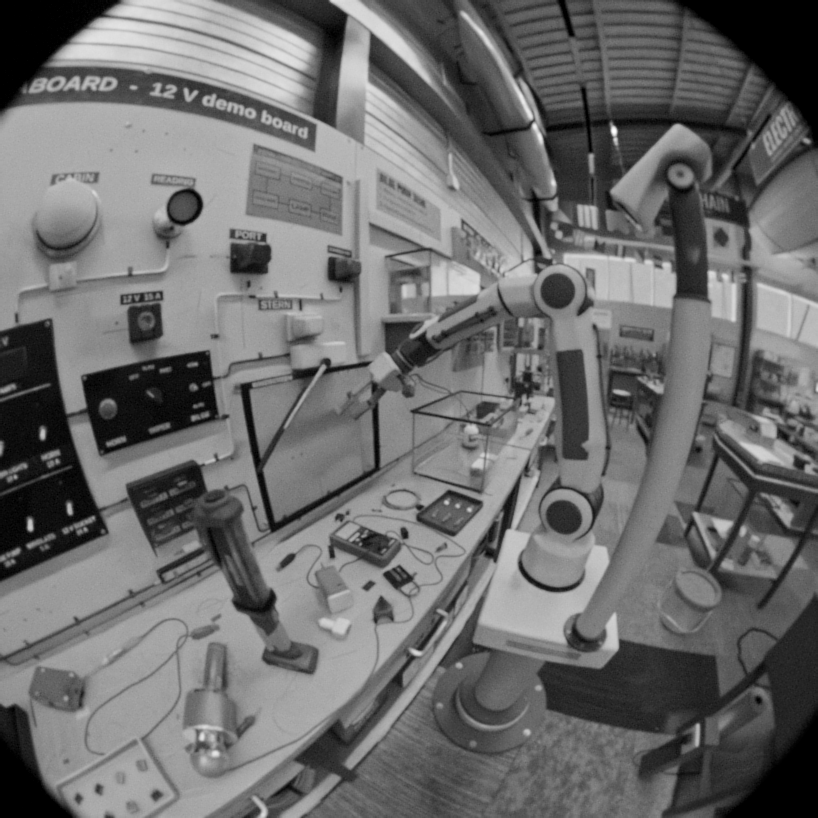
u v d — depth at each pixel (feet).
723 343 12.467
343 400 2.370
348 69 1.931
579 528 1.442
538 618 1.405
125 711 0.590
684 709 1.511
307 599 1.693
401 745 2.197
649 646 2.806
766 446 2.748
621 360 18.186
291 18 1.174
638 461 9.441
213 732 0.623
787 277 6.457
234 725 0.731
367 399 2.569
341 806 1.346
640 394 17.084
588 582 1.597
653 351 16.421
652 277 14.867
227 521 0.840
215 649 1.115
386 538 2.139
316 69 2.003
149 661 0.955
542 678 2.909
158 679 0.873
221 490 0.918
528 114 4.565
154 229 1.053
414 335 2.136
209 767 0.460
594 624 1.109
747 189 6.359
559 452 1.530
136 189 0.863
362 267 2.489
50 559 0.755
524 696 2.417
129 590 1.211
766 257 7.632
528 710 2.389
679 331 0.696
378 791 1.578
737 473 2.893
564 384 1.411
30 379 0.664
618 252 12.779
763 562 2.367
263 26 1.055
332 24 1.518
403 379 2.246
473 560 4.204
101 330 0.991
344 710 1.030
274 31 1.203
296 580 1.851
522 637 1.328
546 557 1.597
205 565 1.740
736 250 9.380
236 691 0.975
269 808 0.919
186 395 1.501
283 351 2.092
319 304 2.276
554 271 1.273
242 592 0.970
